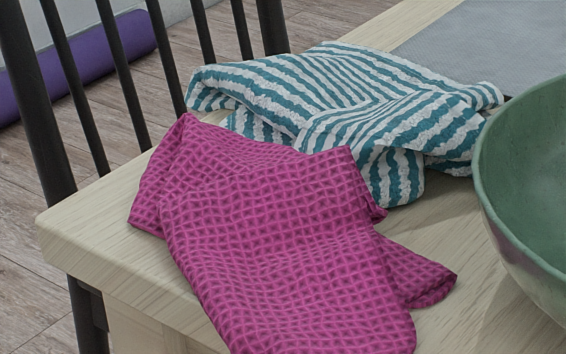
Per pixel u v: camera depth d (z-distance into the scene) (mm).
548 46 724
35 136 953
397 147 563
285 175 537
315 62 675
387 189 555
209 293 488
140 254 542
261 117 640
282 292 494
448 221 551
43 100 943
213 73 677
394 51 734
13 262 1837
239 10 1169
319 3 2843
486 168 481
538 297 413
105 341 1088
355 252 501
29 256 1850
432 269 501
